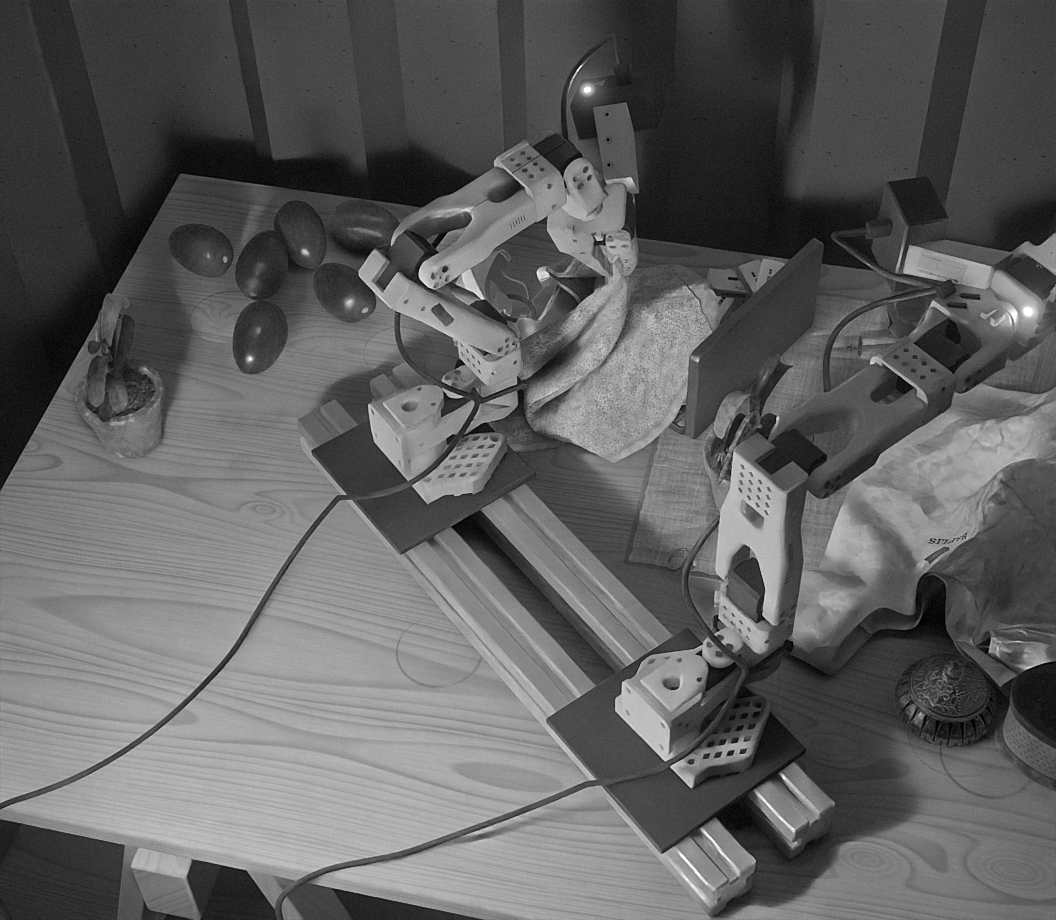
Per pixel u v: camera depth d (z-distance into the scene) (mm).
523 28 1637
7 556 1452
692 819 1227
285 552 1450
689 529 1458
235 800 1296
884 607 1364
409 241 1282
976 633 1355
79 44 1820
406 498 1426
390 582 1428
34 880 2070
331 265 1619
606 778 1222
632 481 1495
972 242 1748
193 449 1528
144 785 1306
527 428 1530
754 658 1267
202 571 1438
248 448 1527
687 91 1691
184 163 1914
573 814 1284
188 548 1455
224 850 1269
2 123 1825
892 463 1495
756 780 1247
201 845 1272
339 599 1417
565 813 1284
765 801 1243
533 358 1491
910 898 1235
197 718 1344
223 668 1374
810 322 1601
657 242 1696
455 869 1256
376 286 1285
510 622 1356
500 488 1431
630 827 1276
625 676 1307
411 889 1246
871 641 1381
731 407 1361
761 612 1207
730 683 1239
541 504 1427
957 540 1425
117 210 1975
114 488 1499
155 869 1280
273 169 1846
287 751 1323
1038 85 1597
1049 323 1215
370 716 1343
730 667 1239
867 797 1289
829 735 1325
